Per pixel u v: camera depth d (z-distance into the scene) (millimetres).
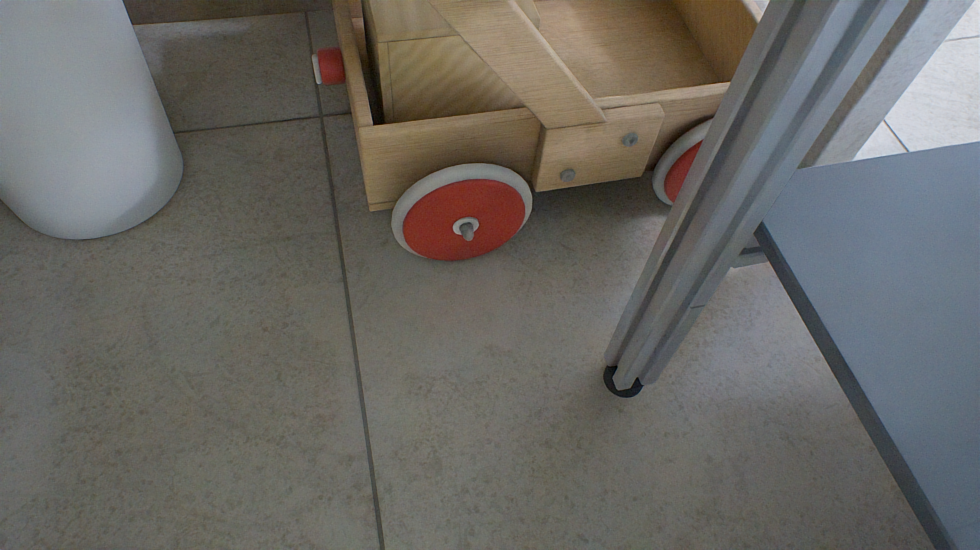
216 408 518
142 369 532
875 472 527
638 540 486
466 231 548
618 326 499
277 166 656
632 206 658
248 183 642
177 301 567
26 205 550
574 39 710
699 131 568
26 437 498
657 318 431
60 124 488
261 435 509
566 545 480
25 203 548
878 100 576
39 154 500
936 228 366
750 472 519
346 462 502
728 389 556
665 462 519
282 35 763
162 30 753
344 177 654
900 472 294
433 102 578
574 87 490
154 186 594
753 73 293
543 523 487
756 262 397
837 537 497
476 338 566
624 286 606
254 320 562
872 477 524
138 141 553
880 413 304
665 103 552
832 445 536
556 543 481
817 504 510
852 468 527
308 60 743
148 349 541
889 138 736
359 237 616
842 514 507
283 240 608
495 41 439
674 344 474
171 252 593
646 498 503
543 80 477
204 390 525
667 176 601
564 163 560
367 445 511
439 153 537
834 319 330
